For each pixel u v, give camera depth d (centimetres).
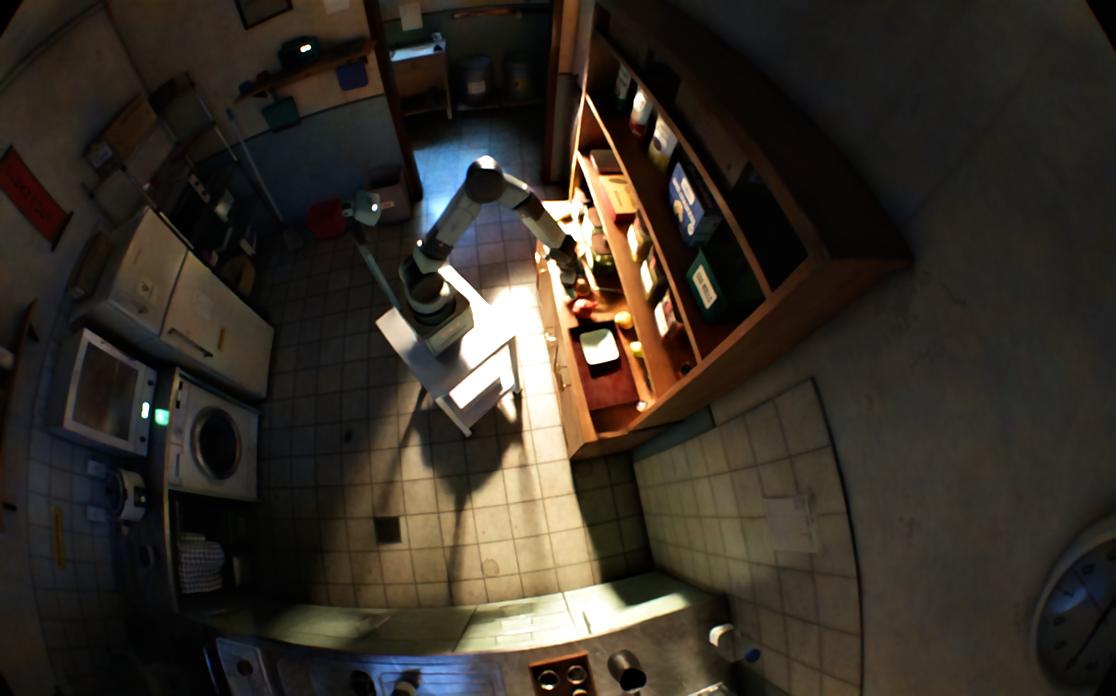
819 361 62.0
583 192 153.2
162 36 63.5
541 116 331.9
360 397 206.4
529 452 201.4
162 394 110.3
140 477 89.3
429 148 302.6
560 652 91.7
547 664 89.1
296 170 209.0
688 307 76.6
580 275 115.9
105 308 72.0
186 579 85.4
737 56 57.3
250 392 182.2
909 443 39.7
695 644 93.0
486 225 264.4
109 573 59.1
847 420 54.9
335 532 172.7
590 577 175.3
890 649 33.3
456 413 185.3
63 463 50.6
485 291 240.9
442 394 129.9
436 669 85.6
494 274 246.7
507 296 240.3
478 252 253.6
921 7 15.1
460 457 197.5
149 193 100.7
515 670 88.1
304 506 176.0
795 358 69.5
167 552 82.6
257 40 109.1
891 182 36.5
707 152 57.7
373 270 100.5
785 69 49.4
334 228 245.6
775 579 75.1
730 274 68.1
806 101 48.0
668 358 103.5
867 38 28.1
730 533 99.9
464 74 284.0
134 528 80.9
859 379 51.4
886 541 42.2
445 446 199.3
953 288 29.6
